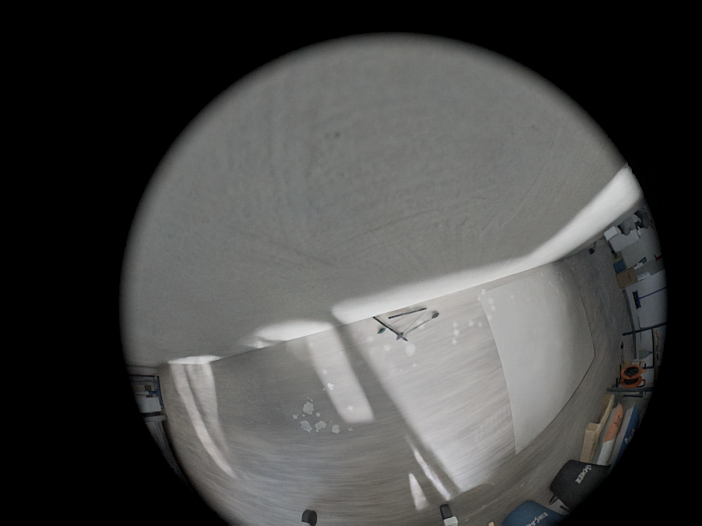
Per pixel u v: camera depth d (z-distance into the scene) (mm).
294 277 114
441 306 377
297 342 331
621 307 527
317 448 256
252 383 286
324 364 322
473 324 368
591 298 454
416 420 297
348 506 192
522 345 363
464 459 261
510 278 418
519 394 321
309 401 294
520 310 394
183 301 56
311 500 184
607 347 372
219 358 277
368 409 300
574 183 54
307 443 258
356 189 63
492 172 62
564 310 412
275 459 222
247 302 114
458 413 304
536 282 432
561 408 295
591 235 233
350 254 115
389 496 218
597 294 477
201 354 185
